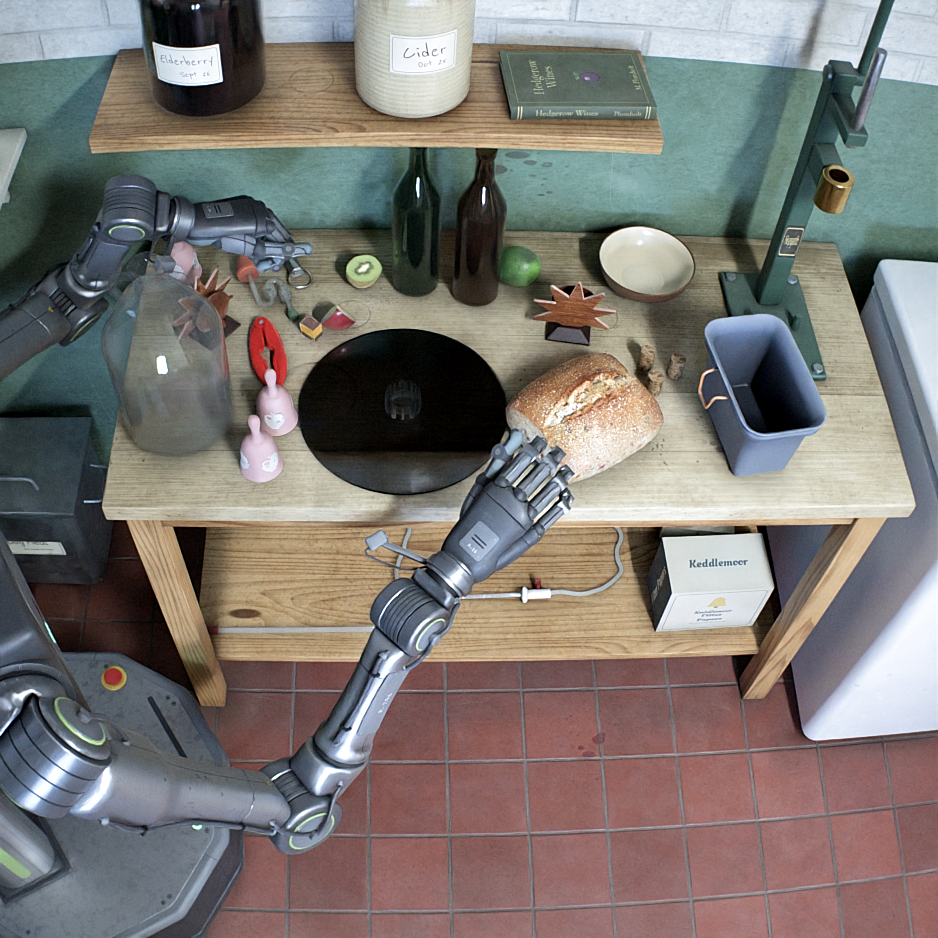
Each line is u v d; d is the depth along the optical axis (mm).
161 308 1743
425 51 1350
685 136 1713
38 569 2260
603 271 1760
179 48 1320
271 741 2146
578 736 2183
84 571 2269
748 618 2131
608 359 1619
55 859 1710
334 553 2215
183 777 1229
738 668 2281
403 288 1787
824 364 1741
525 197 1818
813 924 1963
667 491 1587
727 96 1646
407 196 1809
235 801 1296
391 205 1825
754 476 1609
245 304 1754
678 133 1708
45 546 2179
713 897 1996
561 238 1870
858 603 1896
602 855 2042
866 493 1601
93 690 1913
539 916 1969
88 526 2193
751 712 2224
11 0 1438
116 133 1416
